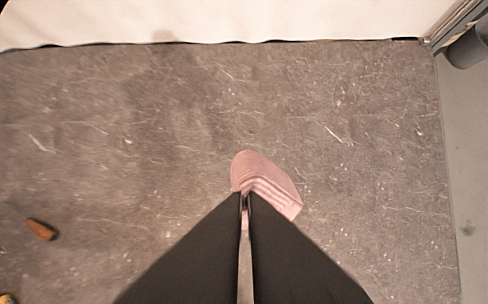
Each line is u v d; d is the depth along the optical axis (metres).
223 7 0.554
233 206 0.115
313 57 0.670
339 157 0.640
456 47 1.517
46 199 0.609
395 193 0.633
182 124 0.639
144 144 0.631
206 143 0.635
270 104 0.652
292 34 0.649
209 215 0.101
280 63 0.665
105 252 0.598
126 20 0.579
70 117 0.634
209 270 0.059
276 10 0.571
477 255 1.470
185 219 0.612
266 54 0.667
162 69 0.655
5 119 0.629
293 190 0.193
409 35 0.680
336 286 0.054
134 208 0.612
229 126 0.642
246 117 0.646
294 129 0.646
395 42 0.681
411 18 0.613
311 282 0.055
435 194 0.636
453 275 0.614
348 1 0.547
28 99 0.636
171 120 0.640
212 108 0.646
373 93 0.663
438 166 0.644
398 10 0.577
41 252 0.594
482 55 1.411
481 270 1.461
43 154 0.621
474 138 1.553
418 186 0.637
